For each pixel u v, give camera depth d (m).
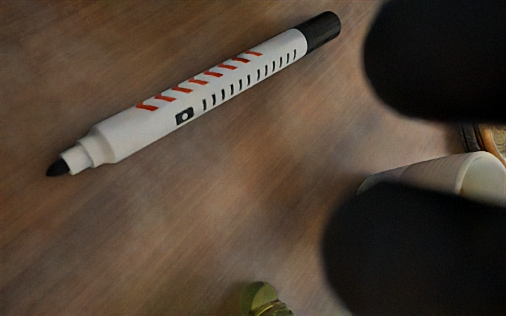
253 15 0.188
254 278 0.172
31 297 0.123
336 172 0.211
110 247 0.139
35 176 0.127
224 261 0.165
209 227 0.162
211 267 0.161
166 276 0.149
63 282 0.129
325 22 0.196
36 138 0.129
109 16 0.147
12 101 0.126
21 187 0.125
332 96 0.215
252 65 0.166
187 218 0.157
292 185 0.191
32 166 0.127
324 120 0.210
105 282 0.136
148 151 0.150
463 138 0.289
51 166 0.122
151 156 0.151
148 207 0.148
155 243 0.148
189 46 0.166
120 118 0.133
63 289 0.128
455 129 0.289
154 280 0.146
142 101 0.151
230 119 0.174
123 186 0.143
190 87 0.148
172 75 0.160
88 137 0.128
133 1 0.154
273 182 0.185
